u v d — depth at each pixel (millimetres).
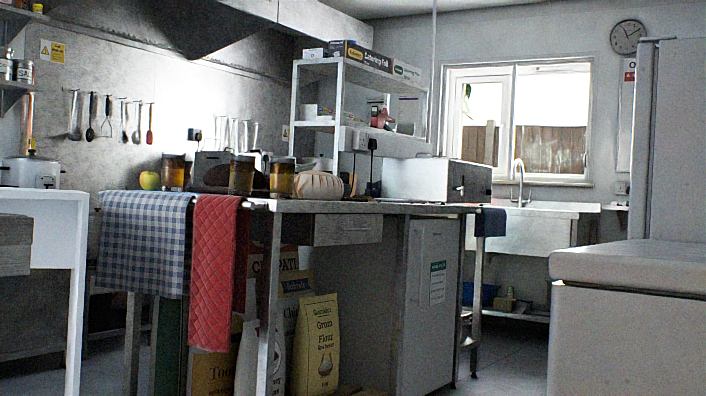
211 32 4756
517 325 5271
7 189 1983
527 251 4619
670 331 1245
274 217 2183
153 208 2276
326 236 2391
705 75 2049
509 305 4752
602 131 5007
